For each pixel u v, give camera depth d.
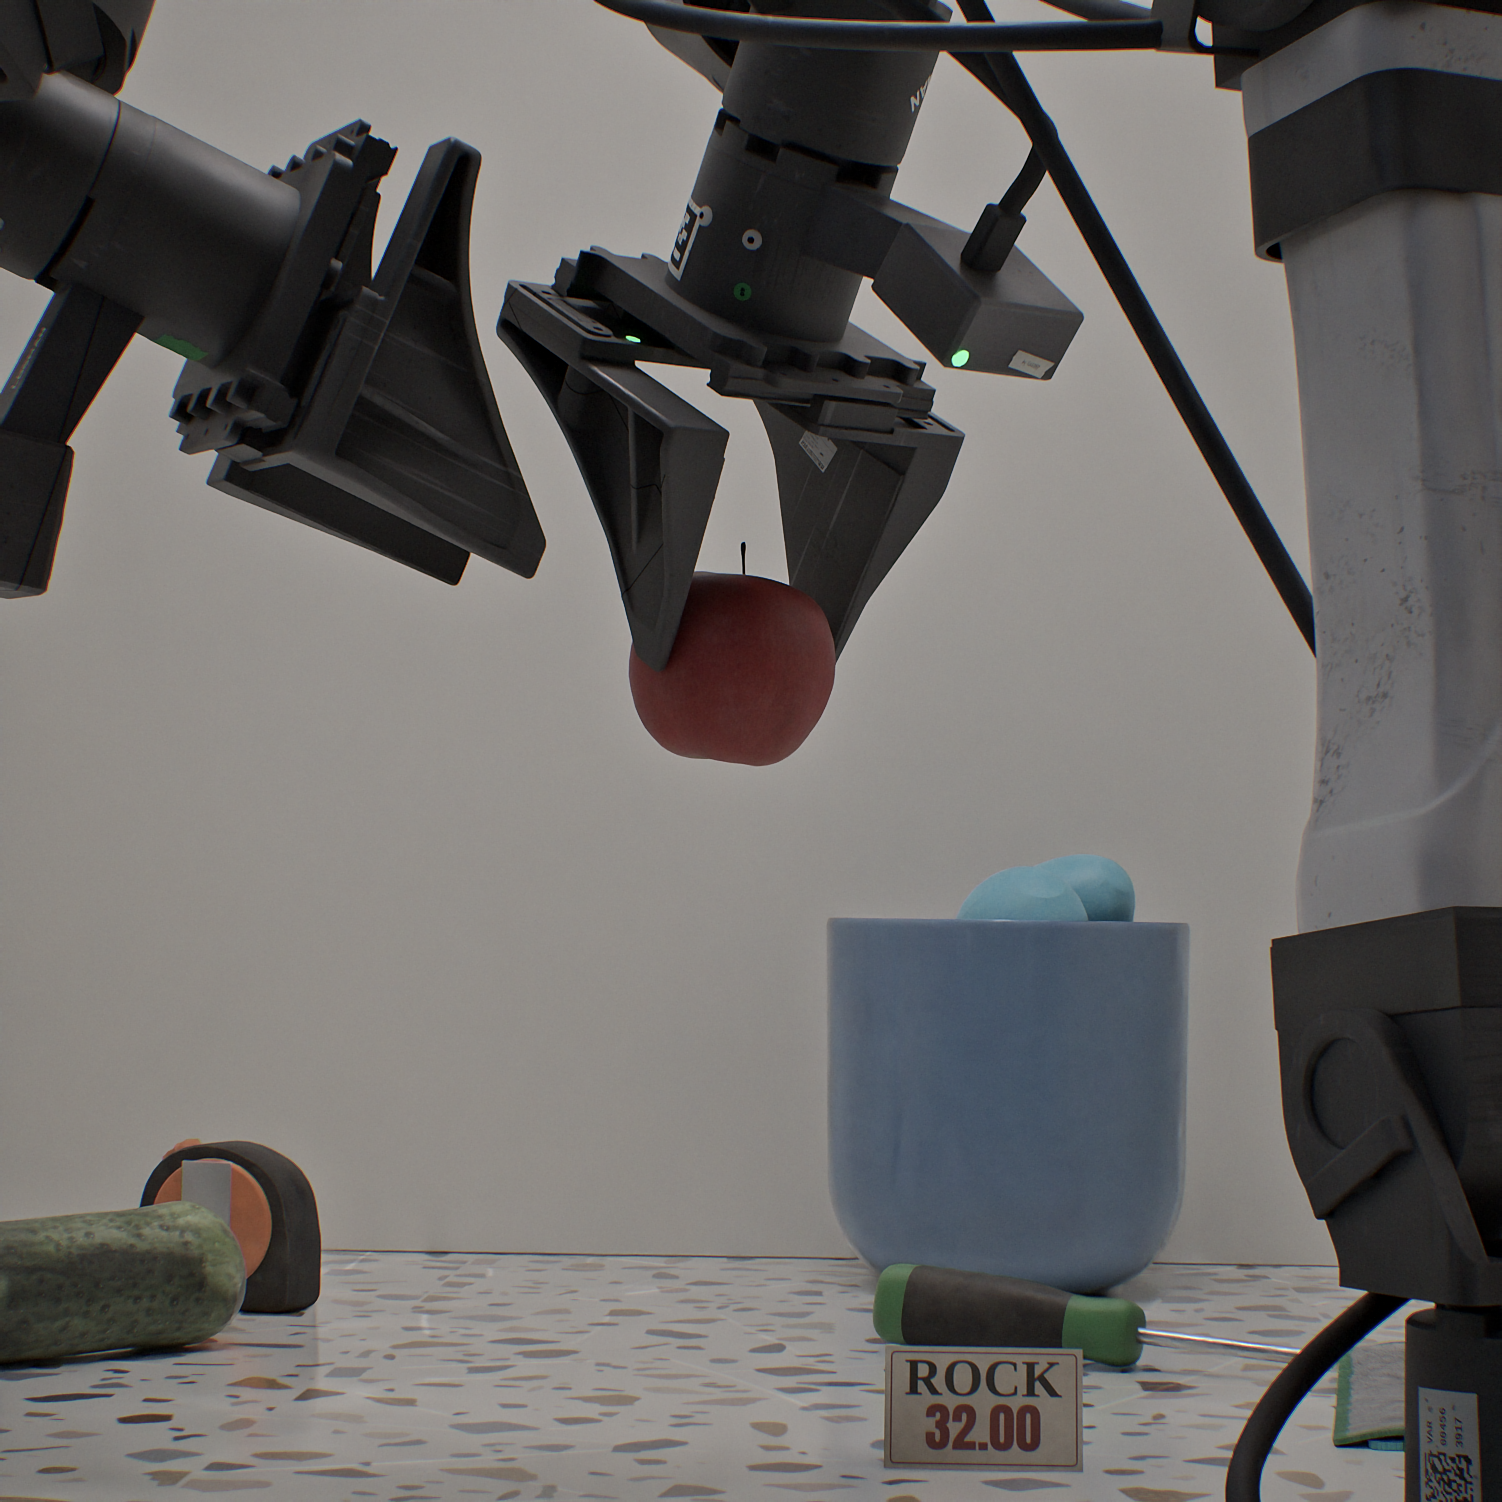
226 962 1.583
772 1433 1.027
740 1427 1.039
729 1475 0.948
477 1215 1.572
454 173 0.920
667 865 1.576
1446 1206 0.645
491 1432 1.023
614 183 1.593
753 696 0.978
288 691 1.588
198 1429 1.022
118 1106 1.582
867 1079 1.405
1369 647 0.698
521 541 0.941
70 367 0.906
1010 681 1.573
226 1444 0.993
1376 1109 0.663
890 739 1.574
